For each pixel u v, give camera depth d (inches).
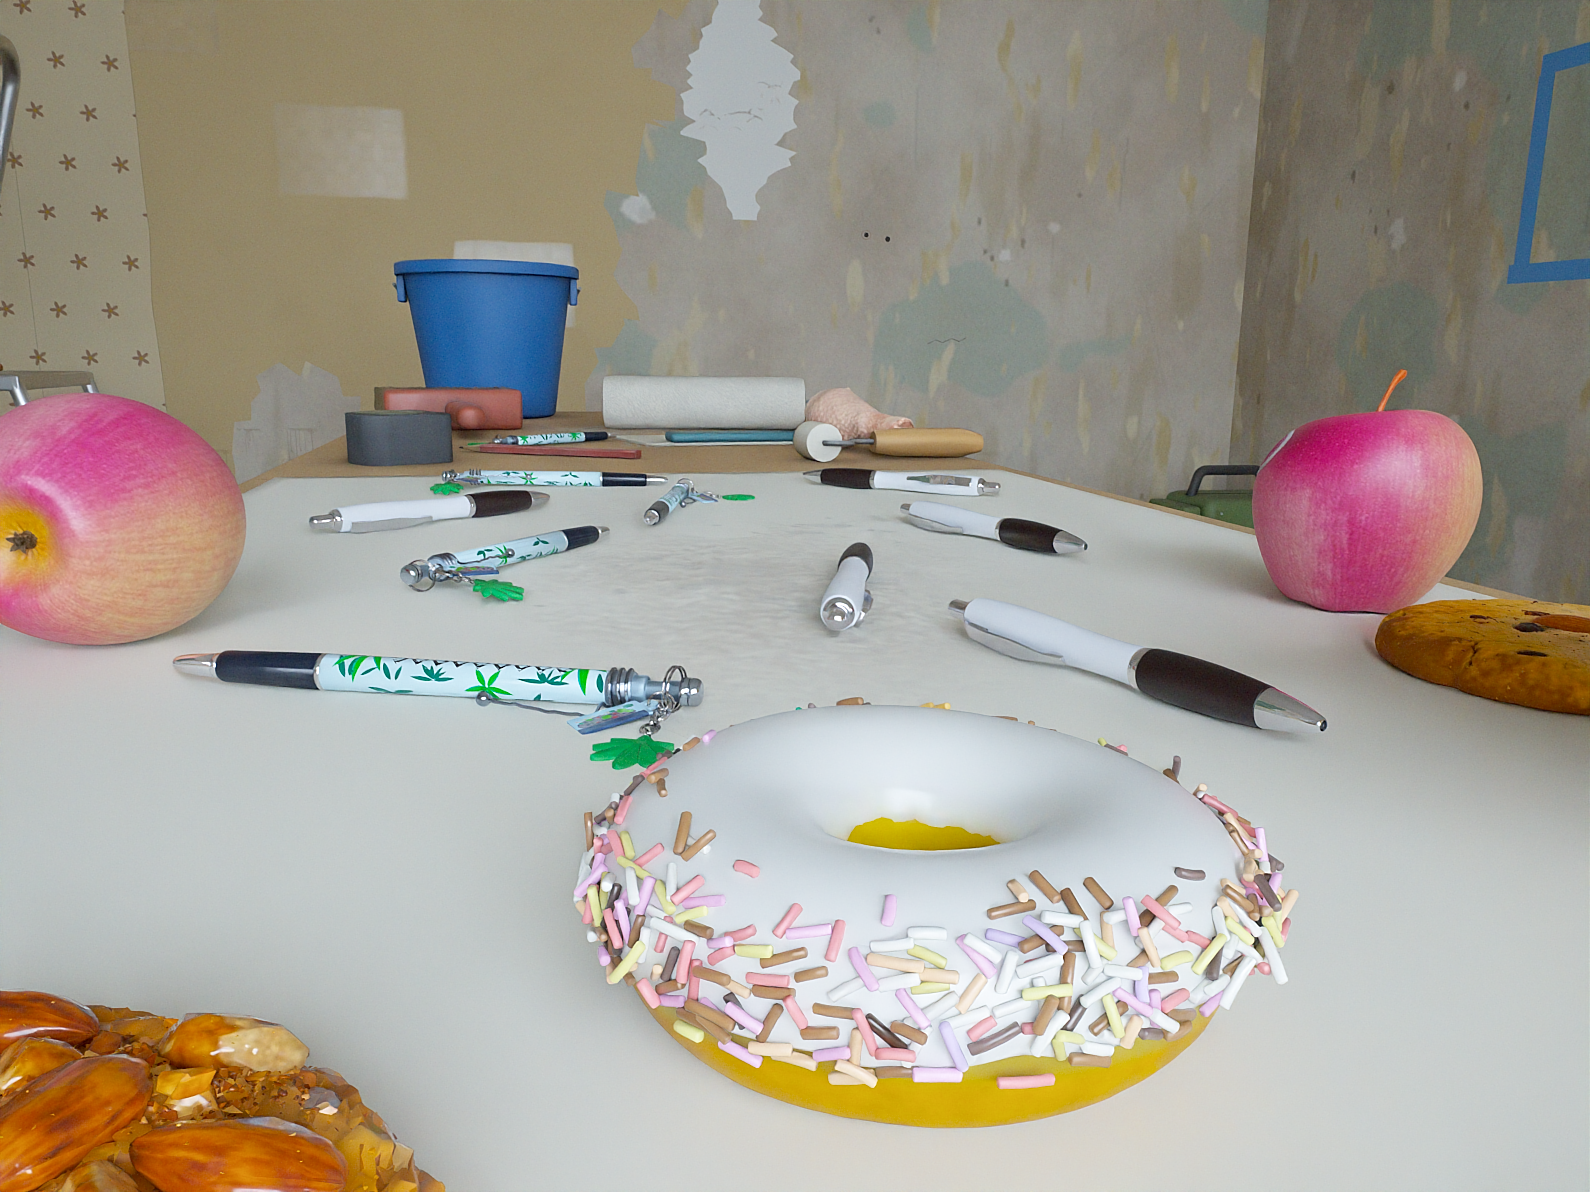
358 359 110.34
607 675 11.48
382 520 22.37
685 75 111.70
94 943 6.93
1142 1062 5.26
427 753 10.16
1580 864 8.28
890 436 38.66
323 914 7.31
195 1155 3.95
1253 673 13.13
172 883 7.69
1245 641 14.64
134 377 106.36
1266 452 126.41
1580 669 11.72
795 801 6.32
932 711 7.52
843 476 30.38
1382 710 11.76
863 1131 5.35
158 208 104.03
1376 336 109.38
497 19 107.03
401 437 35.00
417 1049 5.94
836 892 5.16
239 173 104.90
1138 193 124.36
